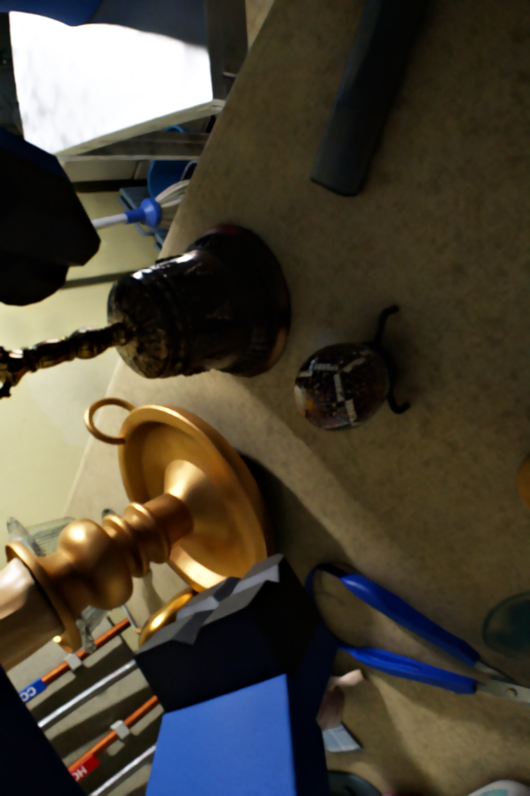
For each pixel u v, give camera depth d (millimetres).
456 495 251
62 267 67
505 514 236
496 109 167
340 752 444
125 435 407
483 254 194
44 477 844
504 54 155
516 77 157
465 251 199
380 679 362
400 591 308
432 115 183
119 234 1244
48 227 55
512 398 211
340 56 196
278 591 55
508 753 300
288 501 349
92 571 307
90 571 307
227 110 247
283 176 242
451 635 282
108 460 535
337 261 243
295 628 54
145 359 250
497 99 165
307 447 312
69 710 650
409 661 321
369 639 350
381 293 234
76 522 328
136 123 445
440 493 258
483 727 307
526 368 202
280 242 261
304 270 258
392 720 373
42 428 885
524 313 193
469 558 262
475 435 231
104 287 1129
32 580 288
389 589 315
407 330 232
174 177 1295
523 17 144
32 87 534
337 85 203
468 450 236
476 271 199
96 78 454
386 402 257
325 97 209
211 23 349
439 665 312
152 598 621
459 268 204
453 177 189
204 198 284
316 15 193
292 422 312
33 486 826
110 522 345
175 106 404
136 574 352
